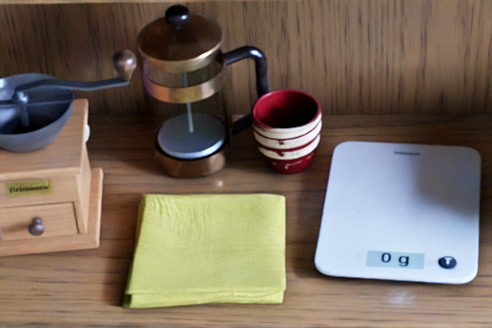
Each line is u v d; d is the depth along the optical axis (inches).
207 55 56.88
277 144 58.94
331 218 57.16
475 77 61.83
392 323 53.14
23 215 57.11
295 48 61.76
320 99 63.47
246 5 60.52
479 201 57.39
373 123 63.22
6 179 55.28
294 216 58.51
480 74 61.69
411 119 63.24
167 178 61.18
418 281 54.84
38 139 54.72
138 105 64.74
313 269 55.84
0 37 62.96
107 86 55.27
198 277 55.18
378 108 63.49
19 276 56.83
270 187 60.15
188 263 56.09
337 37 61.15
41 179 55.86
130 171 61.77
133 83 63.93
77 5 61.39
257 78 60.63
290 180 60.42
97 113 65.30
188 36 57.14
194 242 57.09
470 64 61.40
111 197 60.42
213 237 57.24
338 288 54.87
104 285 56.02
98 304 55.17
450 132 62.26
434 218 56.68
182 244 57.05
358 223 56.79
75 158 55.55
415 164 59.54
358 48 61.42
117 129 64.33
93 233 57.90
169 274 55.53
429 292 54.30
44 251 57.78
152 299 54.56
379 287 54.74
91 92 64.51
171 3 60.84
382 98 63.09
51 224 57.50
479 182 58.30
